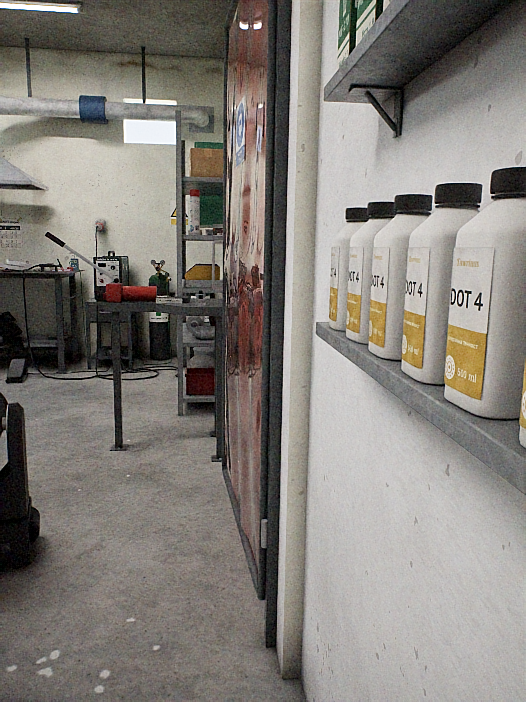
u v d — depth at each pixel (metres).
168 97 5.406
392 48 0.593
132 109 5.134
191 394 3.872
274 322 1.454
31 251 5.512
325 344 1.200
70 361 5.493
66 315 5.655
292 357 1.350
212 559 2.069
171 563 2.038
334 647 1.125
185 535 2.236
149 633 1.669
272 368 1.475
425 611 0.669
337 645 1.100
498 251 0.363
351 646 0.998
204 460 3.022
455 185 0.463
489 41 0.518
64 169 5.414
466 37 0.563
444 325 0.465
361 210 0.758
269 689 1.466
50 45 5.125
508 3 0.480
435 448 0.639
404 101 0.734
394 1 0.515
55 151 5.378
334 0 1.114
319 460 1.263
